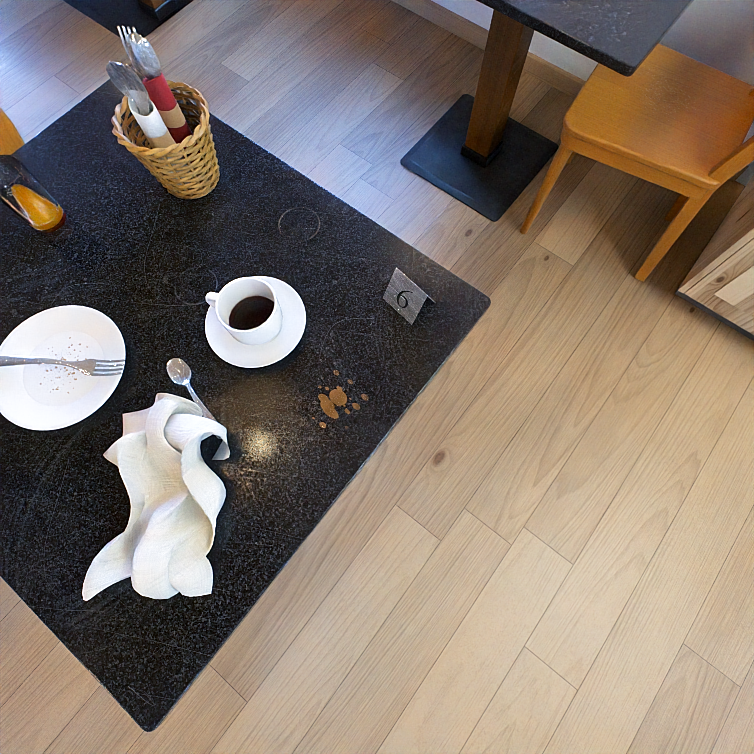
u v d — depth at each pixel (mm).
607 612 1238
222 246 732
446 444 1384
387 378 661
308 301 701
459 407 1420
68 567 583
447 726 1158
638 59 857
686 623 1229
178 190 739
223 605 569
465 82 1845
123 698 538
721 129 1180
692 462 1364
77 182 773
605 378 1448
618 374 1452
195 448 587
